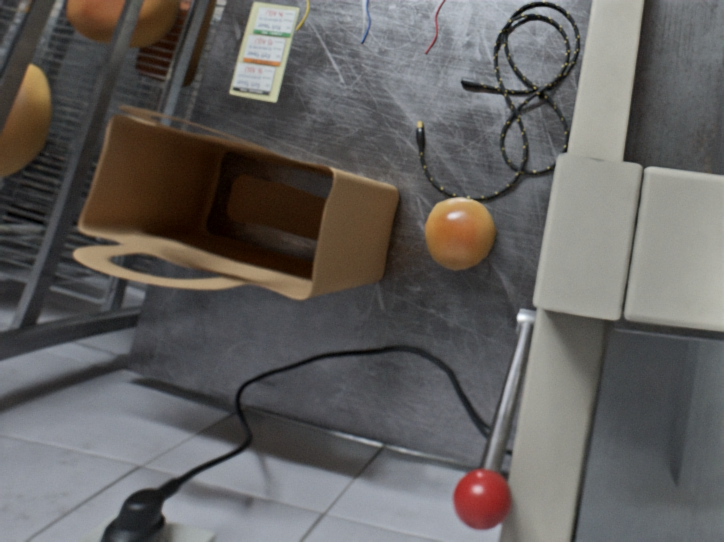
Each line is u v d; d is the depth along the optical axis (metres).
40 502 0.448
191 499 0.484
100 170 0.553
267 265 0.647
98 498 0.462
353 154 0.795
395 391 0.688
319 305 0.724
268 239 0.752
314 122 0.809
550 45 0.850
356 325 0.717
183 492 0.492
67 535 0.419
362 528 0.497
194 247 0.623
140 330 0.701
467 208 0.734
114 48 0.711
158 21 0.833
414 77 0.833
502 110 0.818
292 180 0.781
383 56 0.843
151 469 0.516
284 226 0.758
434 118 0.813
